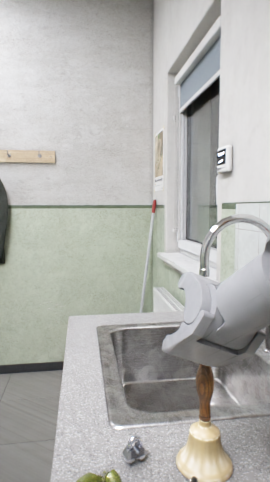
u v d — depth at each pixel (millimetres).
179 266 1881
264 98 1099
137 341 1118
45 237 2730
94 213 2766
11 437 2005
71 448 562
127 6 2668
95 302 2828
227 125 1377
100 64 2677
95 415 651
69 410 667
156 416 643
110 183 2763
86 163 2725
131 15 2677
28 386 2576
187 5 1856
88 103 2689
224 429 609
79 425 621
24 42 2589
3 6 2549
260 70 1120
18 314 2752
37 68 2617
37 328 2781
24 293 2744
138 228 2825
